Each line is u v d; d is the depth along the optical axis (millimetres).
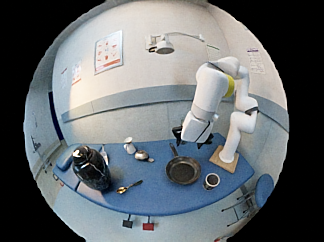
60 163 347
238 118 286
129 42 491
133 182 392
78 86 623
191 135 267
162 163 513
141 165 512
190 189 317
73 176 341
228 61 171
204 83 153
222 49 455
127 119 813
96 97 704
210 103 169
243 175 246
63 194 356
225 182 277
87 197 241
